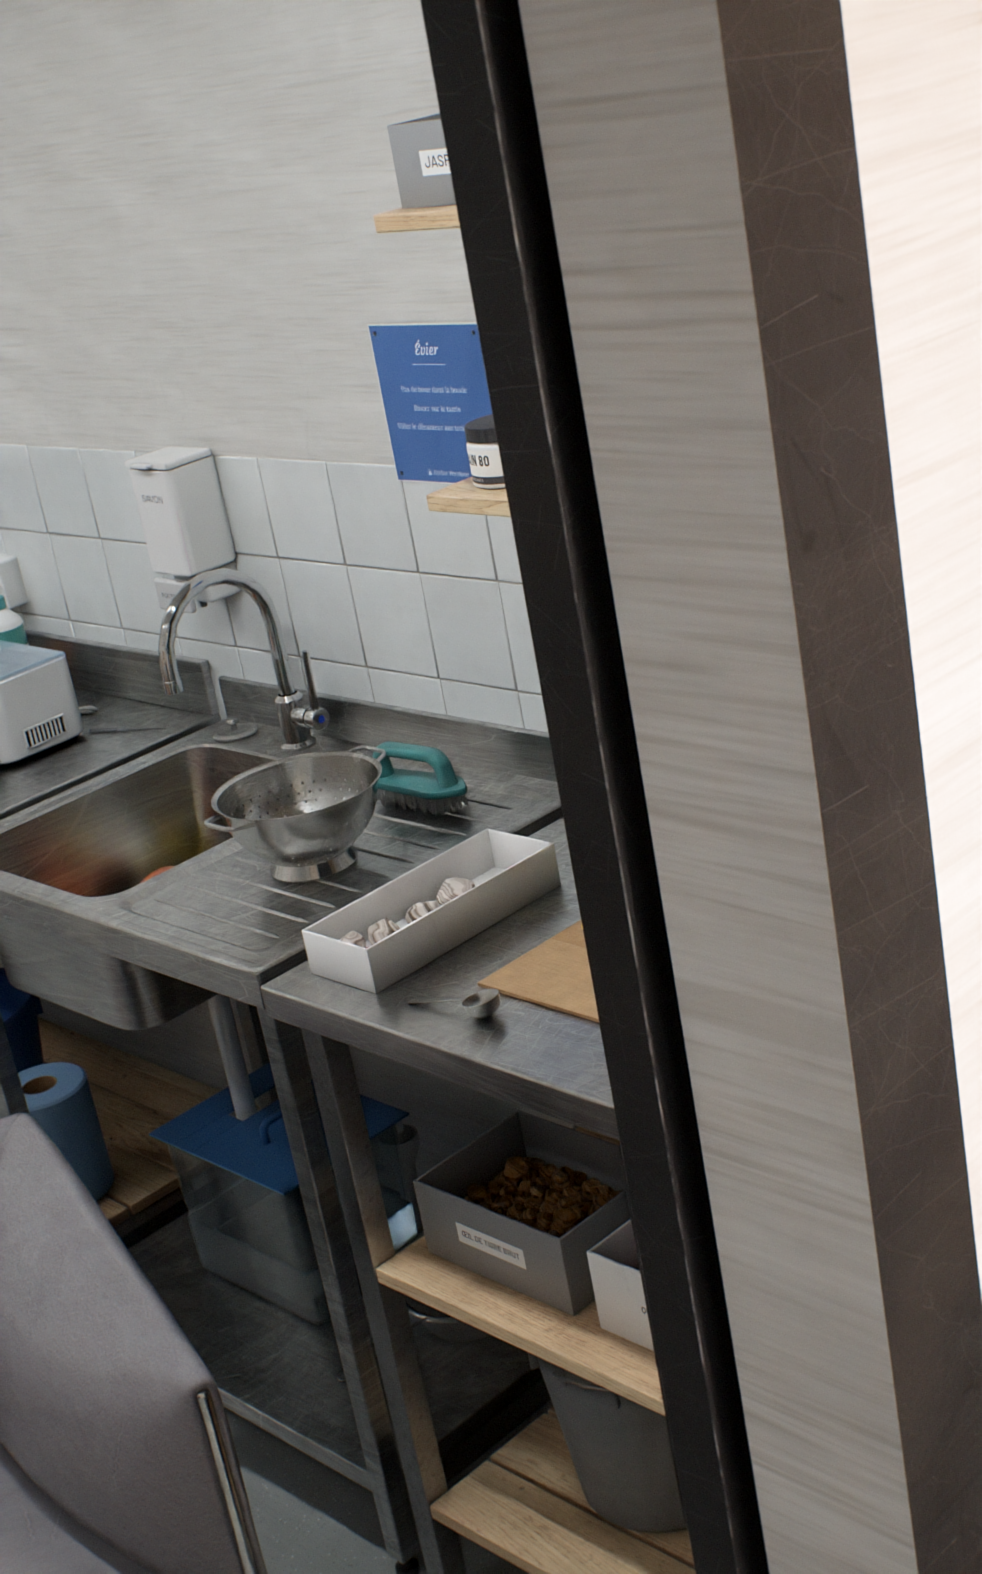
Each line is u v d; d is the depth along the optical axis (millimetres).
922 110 1047
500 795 2828
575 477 1110
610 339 1051
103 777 3160
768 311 986
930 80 1048
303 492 2991
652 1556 2481
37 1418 2204
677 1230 1265
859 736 1084
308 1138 2525
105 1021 2845
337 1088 2428
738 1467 1338
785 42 968
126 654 3458
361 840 2765
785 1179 1193
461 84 1044
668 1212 1265
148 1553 2132
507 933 2406
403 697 3003
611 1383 2245
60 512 3471
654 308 1023
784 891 1108
